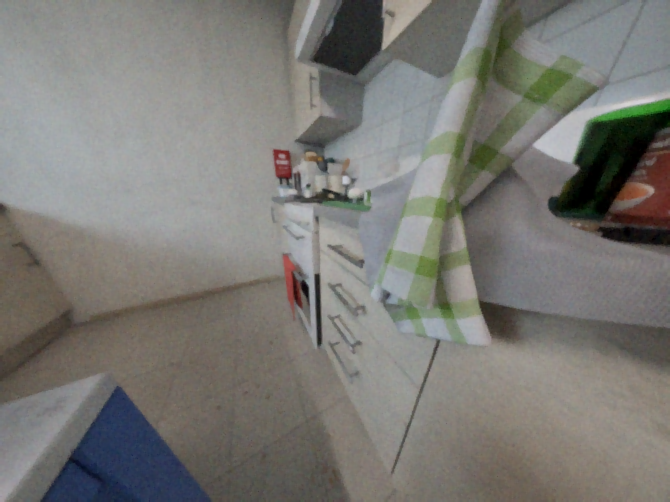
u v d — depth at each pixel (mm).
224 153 1292
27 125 884
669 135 175
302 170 1211
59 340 1092
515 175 180
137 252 1255
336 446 629
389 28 493
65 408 92
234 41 1119
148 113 1056
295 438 650
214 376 872
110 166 1058
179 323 1227
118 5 887
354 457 603
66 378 867
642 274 101
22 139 891
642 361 118
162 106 1072
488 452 222
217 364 932
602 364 133
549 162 204
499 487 217
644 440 122
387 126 921
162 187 1198
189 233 1362
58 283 1125
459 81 125
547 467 172
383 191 348
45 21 814
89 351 1014
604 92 377
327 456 605
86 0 843
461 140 131
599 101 384
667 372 111
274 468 580
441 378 267
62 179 991
